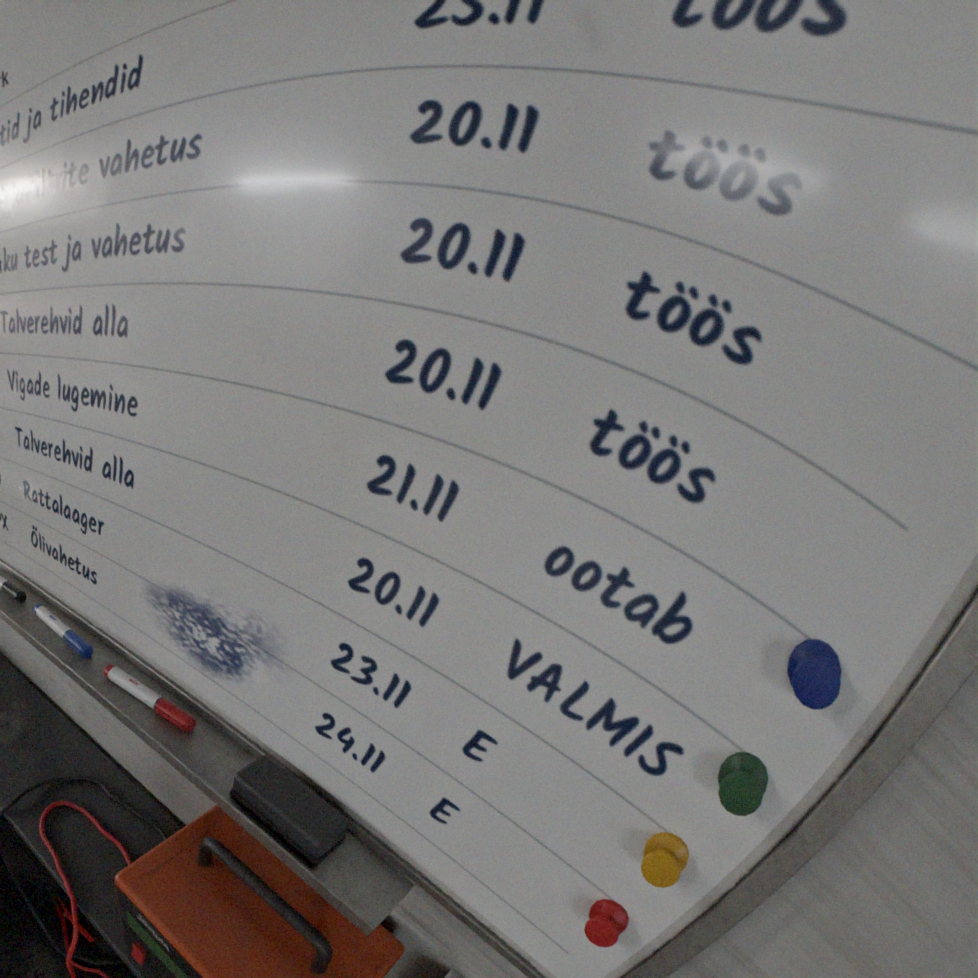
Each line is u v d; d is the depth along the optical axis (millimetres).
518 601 280
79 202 337
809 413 105
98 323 413
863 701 133
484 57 102
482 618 305
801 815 180
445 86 126
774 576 155
